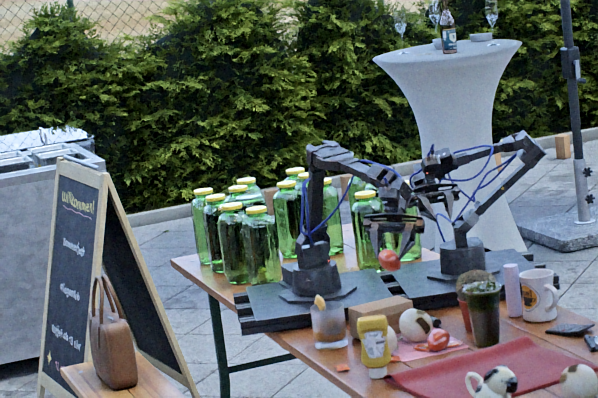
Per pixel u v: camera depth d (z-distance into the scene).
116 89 9.823
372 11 10.574
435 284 4.350
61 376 5.731
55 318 5.831
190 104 10.148
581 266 7.512
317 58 10.423
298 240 4.350
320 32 10.446
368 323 3.720
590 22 10.915
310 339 4.139
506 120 10.879
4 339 6.750
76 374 5.116
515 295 4.090
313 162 4.213
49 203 6.732
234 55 10.229
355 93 10.545
